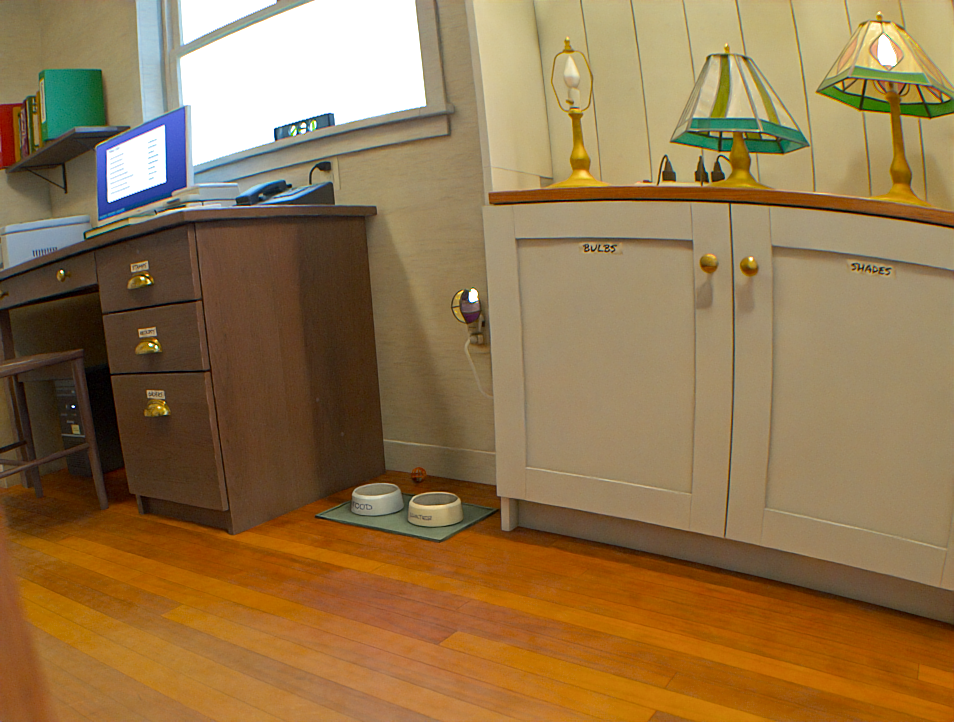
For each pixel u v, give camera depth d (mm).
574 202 1219
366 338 1946
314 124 1854
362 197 1857
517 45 1283
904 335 937
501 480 1577
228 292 1573
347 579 1469
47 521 2043
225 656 1226
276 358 1729
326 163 1850
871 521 1096
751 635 1133
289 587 1458
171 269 1528
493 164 1311
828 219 937
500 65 1256
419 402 2020
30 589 1576
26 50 2402
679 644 1133
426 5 1457
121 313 1702
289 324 1732
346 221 1783
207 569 1581
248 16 1909
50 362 1820
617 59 1252
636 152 1337
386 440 2136
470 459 1973
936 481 988
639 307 1238
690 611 1229
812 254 988
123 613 1414
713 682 1024
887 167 1004
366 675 1136
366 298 1909
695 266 1129
